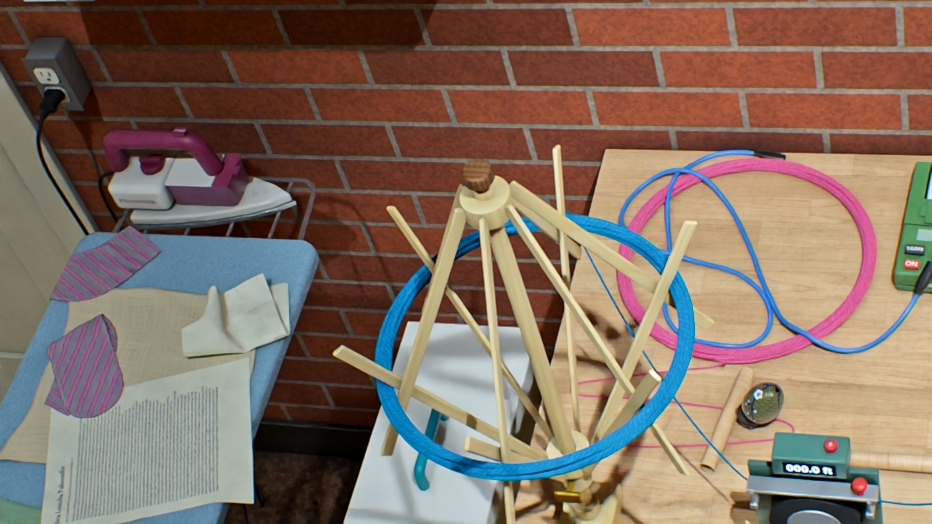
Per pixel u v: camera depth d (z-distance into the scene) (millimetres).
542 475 1662
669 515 2022
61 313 2422
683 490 2040
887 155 2303
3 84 2605
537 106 2393
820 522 1877
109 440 2254
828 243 2229
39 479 2239
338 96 2473
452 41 2331
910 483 1980
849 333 2132
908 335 2111
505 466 1670
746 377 2101
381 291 2827
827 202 2273
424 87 2416
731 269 2229
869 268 2169
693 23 2204
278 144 2590
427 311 1688
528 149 2468
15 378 2363
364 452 3226
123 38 2482
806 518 1877
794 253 2231
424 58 2370
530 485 2091
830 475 1823
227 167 2461
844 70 2207
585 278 2281
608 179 2385
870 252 2184
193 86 2530
